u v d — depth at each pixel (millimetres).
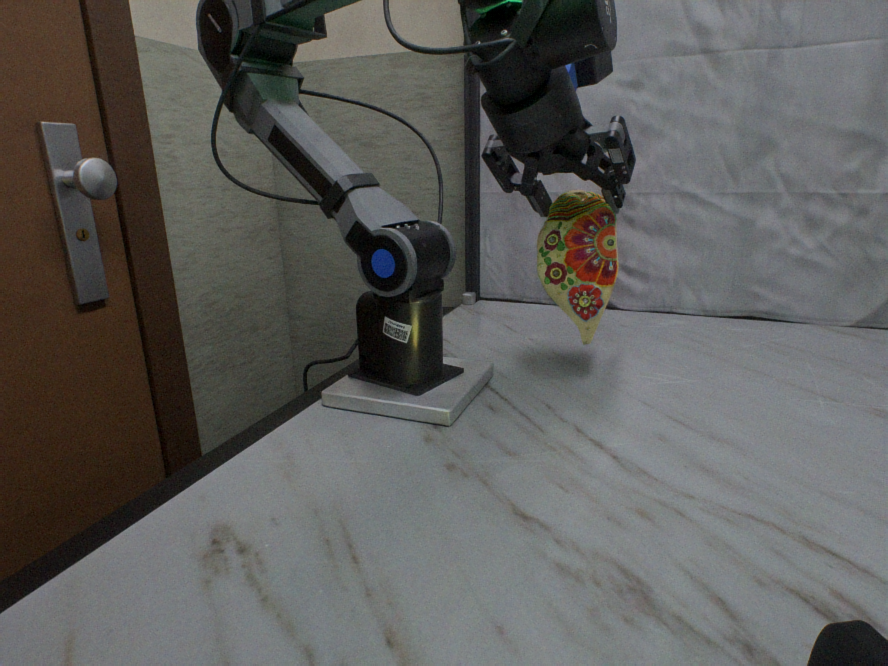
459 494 396
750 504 379
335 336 1197
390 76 997
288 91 579
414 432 490
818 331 755
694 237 821
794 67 730
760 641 271
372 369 572
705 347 698
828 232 753
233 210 1042
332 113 1057
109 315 815
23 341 707
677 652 266
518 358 671
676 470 422
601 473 420
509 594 304
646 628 280
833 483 402
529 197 592
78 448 789
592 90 823
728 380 593
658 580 312
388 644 273
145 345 874
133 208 825
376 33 985
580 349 700
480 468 430
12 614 296
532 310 889
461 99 963
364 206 515
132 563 333
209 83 962
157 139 874
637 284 865
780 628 278
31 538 738
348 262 1134
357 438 481
